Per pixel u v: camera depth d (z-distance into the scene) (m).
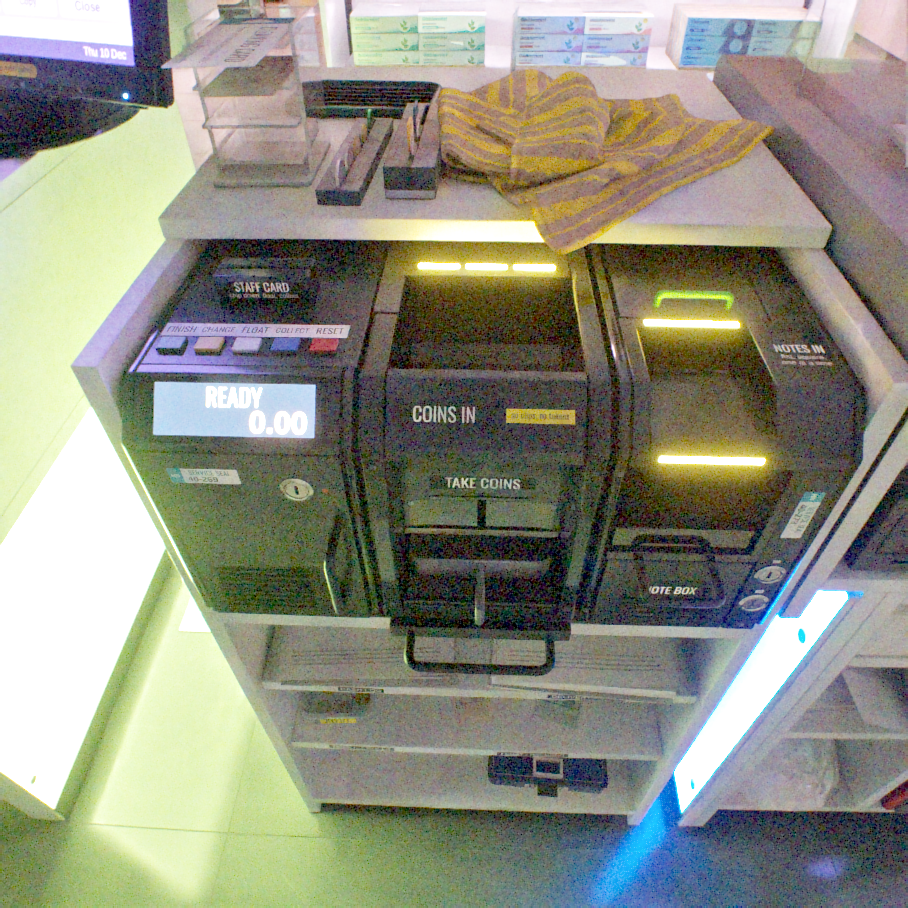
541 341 0.579
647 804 1.004
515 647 0.774
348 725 0.925
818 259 0.525
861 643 0.640
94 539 1.154
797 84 0.703
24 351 0.566
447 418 0.441
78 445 1.101
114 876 1.027
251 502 0.487
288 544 0.523
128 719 1.212
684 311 0.497
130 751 1.170
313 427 0.441
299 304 0.504
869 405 0.438
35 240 0.575
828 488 0.452
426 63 1.904
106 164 0.681
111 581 1.212
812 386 0.433
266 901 1.005
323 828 1.080
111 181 0.692
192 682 1.265
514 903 1.002
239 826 1.082
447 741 0.908
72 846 1.058
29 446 0.576
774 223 0.527
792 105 0.651
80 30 0.489
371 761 1.088
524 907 0.998
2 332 0.538
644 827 1.077
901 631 0.626
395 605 0.580
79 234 0.639
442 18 1.823
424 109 0.649
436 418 0.441
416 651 0.782
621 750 0.897
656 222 0.528
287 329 0.483
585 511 0.479
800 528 0.483
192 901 1.004
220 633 0.674
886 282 0.458
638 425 0.437
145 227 0.767
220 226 0.544
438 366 0.521
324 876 1.030
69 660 1.085
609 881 1.022
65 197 0.615
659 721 0.918
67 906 0.996
